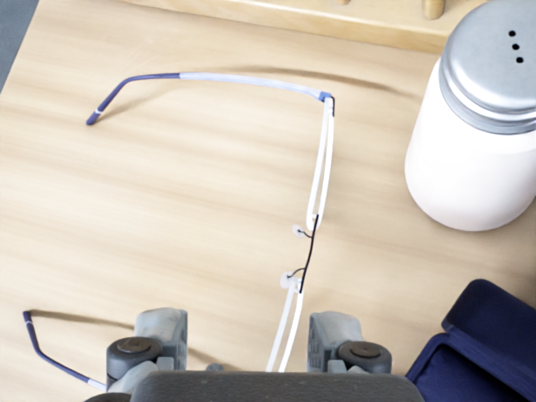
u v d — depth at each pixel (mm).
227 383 68
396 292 276
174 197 305
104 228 307
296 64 315
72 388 287
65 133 325
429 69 303
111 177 314
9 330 300
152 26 334
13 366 295
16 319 301
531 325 190
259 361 278
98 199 311
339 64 311
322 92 274
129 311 293
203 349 283
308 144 302
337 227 289
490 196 235
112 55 333
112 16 340
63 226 310
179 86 322
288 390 67
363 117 301
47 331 297
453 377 243
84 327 294
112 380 145
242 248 293
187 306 289
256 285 287
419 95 300
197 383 68
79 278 302
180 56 327
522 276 270
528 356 188
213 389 67
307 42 317
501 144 201
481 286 196
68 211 312
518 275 270
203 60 324
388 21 291
